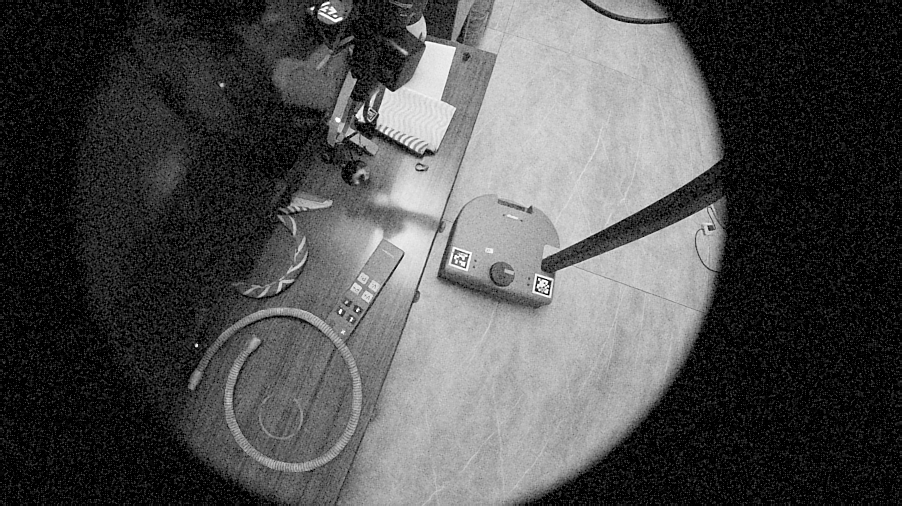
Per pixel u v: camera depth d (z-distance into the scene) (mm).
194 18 222
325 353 440
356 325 442
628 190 1147
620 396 831
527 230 904
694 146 1259
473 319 944
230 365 428
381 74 306
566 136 1253
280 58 354
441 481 747
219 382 416
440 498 724
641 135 1270
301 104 440
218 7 240
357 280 469
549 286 833
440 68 691
